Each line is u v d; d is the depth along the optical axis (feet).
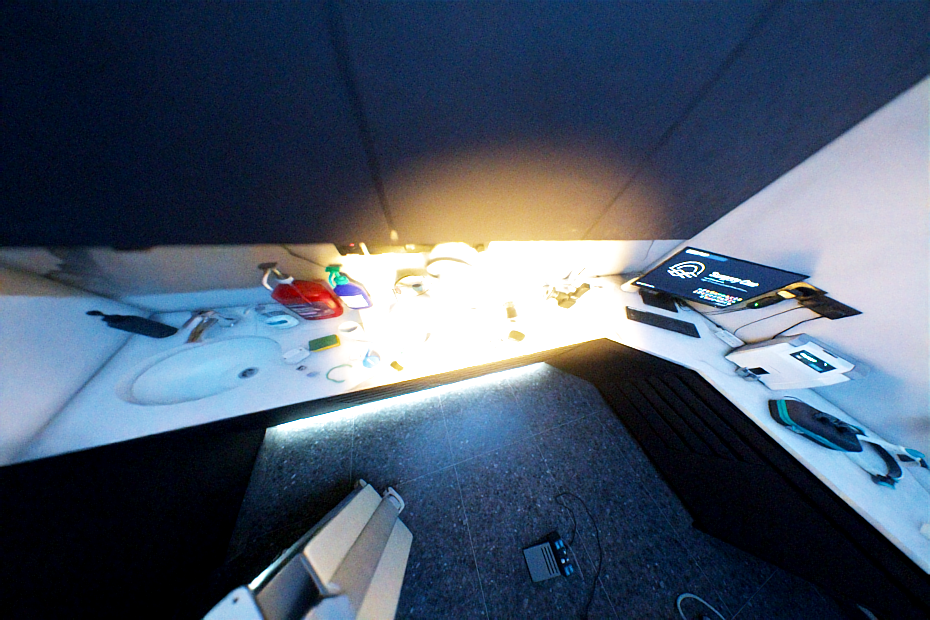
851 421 2.984
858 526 2.276
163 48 0.567
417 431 4.403
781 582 3.591
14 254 1.657
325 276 2.737
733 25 0.814
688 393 3.558
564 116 0.955
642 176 1.393
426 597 2.954
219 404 2.012
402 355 2.637
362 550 1.992
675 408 3.807
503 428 4.694
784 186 3.163
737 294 3.674
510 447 4.446
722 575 3.546
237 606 1.401
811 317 3.181
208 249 2.013
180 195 0.869
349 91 0.722
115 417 1.831
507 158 1.064
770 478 2.839
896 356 2.659
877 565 2.270
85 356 2.003
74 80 0.577
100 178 0.764
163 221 0.939
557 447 4.580
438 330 2.134
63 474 1.773
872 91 1.238
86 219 0.864
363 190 1.032
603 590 3.237
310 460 3.820
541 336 3.276
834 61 1.030
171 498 2.398
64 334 1.914
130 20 0.522
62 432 1.715
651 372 4.002
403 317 1.505
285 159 0.847
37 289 1.828
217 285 2.433
